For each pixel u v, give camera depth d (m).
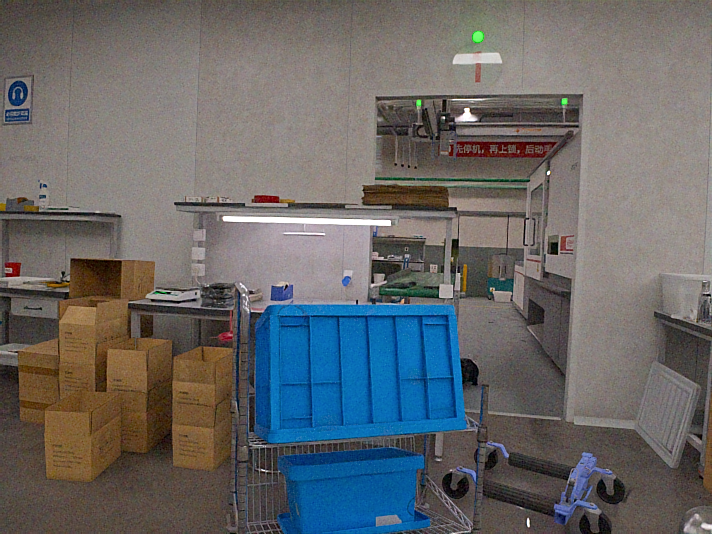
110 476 2.363
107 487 2.255
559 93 3.331
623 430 3.235
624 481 2.494
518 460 2.494
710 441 2.397
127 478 2.355
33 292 3.493
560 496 2.333
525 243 6.674
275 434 1.416
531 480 2.498
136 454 2.628
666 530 2.032
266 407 1.535
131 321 3.059
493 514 2.162
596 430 3.229
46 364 2.929
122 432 2.652
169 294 3.092
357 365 1.553
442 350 1.642
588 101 3.295
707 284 2.795
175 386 2.490
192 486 2.315
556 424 3.332
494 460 2.592
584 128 3.306
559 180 4.700
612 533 2.014
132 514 2.042
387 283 3.886
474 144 12.143
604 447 2.942
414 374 1.596
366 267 3.646
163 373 2.839
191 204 3.461
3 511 1.986
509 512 2.180
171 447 2.744
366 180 3.624
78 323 2.711
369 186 3.179
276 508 2.156
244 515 1.419
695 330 2.629
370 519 1.687
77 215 3.754
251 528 1.991
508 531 2.027
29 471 2.353
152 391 2.678
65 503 2.090
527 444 2.973
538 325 6.640
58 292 3.447
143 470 2.448
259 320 1.739
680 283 2.927
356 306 1.577
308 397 1.489
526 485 2.442
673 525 2.071
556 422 3.372
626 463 2.715
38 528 1.889
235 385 1.810
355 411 1.516
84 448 2.282
